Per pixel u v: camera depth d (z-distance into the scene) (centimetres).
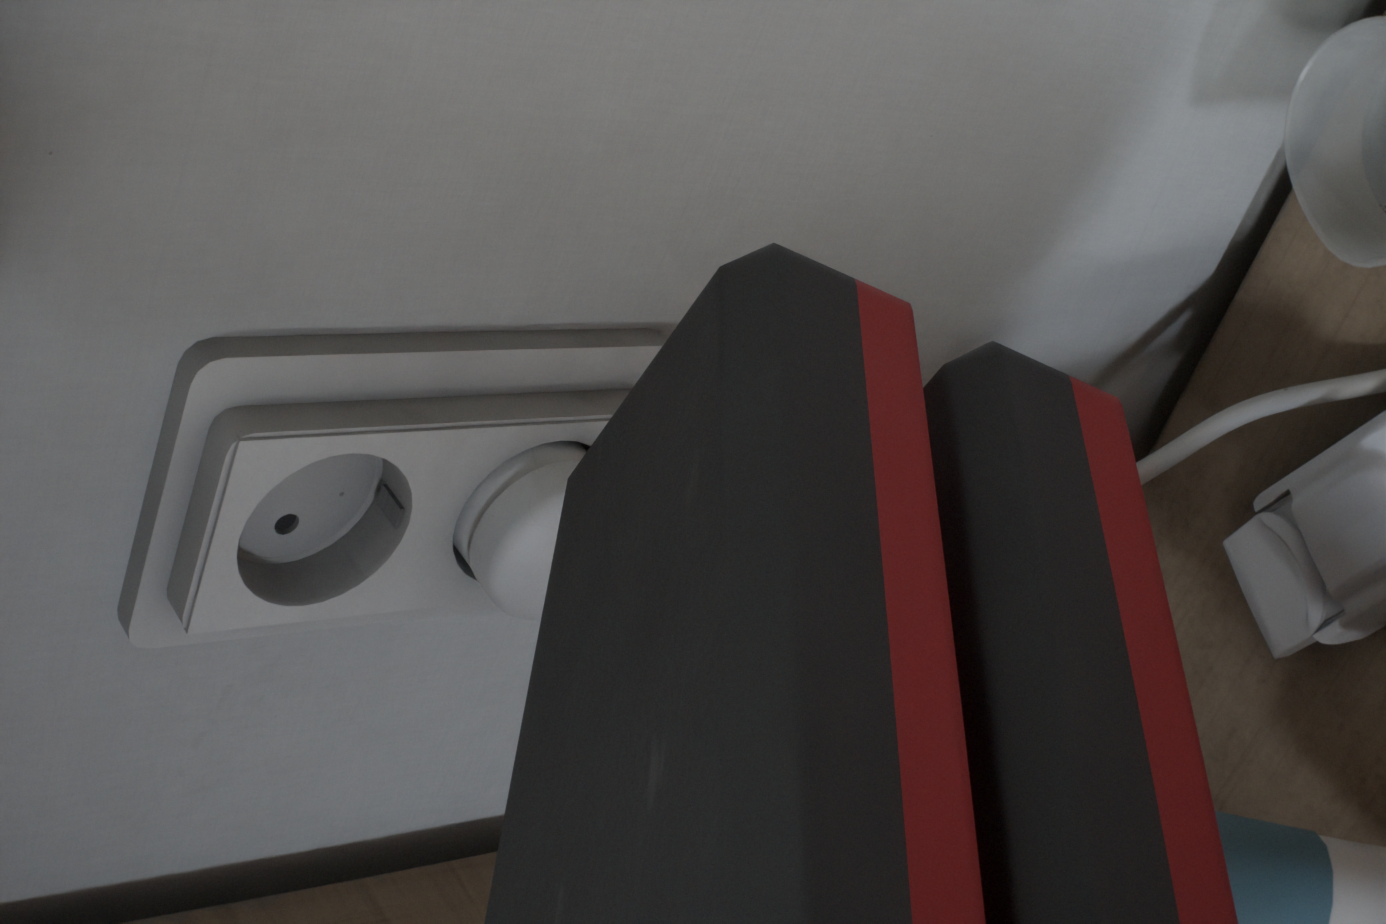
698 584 7.7
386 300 39.9
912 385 8.6
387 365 40.1
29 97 32.6
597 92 39.6
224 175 35.8
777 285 8.7
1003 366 9.1
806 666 7.0
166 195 35.4
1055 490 8.6
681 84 40.7
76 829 44.5
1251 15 49.8
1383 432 49.3
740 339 8.5
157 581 40.2
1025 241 50.5
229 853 48.1
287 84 35.4
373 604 42.7
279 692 45.5
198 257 36.7
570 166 40.4
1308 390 51.7
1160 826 7.3
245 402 38.6
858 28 42.4
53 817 43.8
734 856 6.4
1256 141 53.5
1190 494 56.9
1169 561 57.6
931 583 7.7
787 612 7.2
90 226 34.9
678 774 7.1
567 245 41.8
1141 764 7.5
